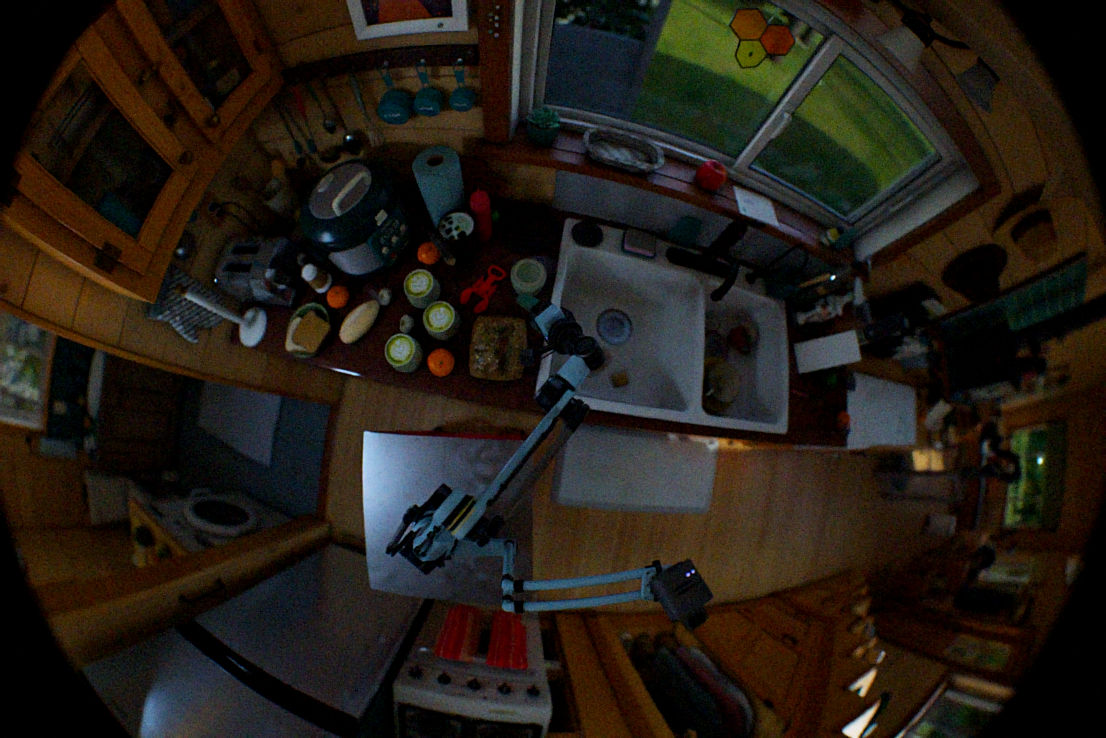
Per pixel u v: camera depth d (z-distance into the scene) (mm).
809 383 930
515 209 927
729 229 756
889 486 1721
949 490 1979
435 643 803
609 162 700
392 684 578
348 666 527
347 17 326
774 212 768
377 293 840
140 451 918
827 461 1842
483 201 745
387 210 667
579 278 1084
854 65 292
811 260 879
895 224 597
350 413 1603
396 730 513
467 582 745
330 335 799
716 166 684
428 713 552
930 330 941
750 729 552
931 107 197
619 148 735
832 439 896
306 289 818
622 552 1593
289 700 295
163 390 1181
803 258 885
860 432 956
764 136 600
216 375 700
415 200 919
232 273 621
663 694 992
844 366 971
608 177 736
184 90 176
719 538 1654
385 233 705
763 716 551
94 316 208
